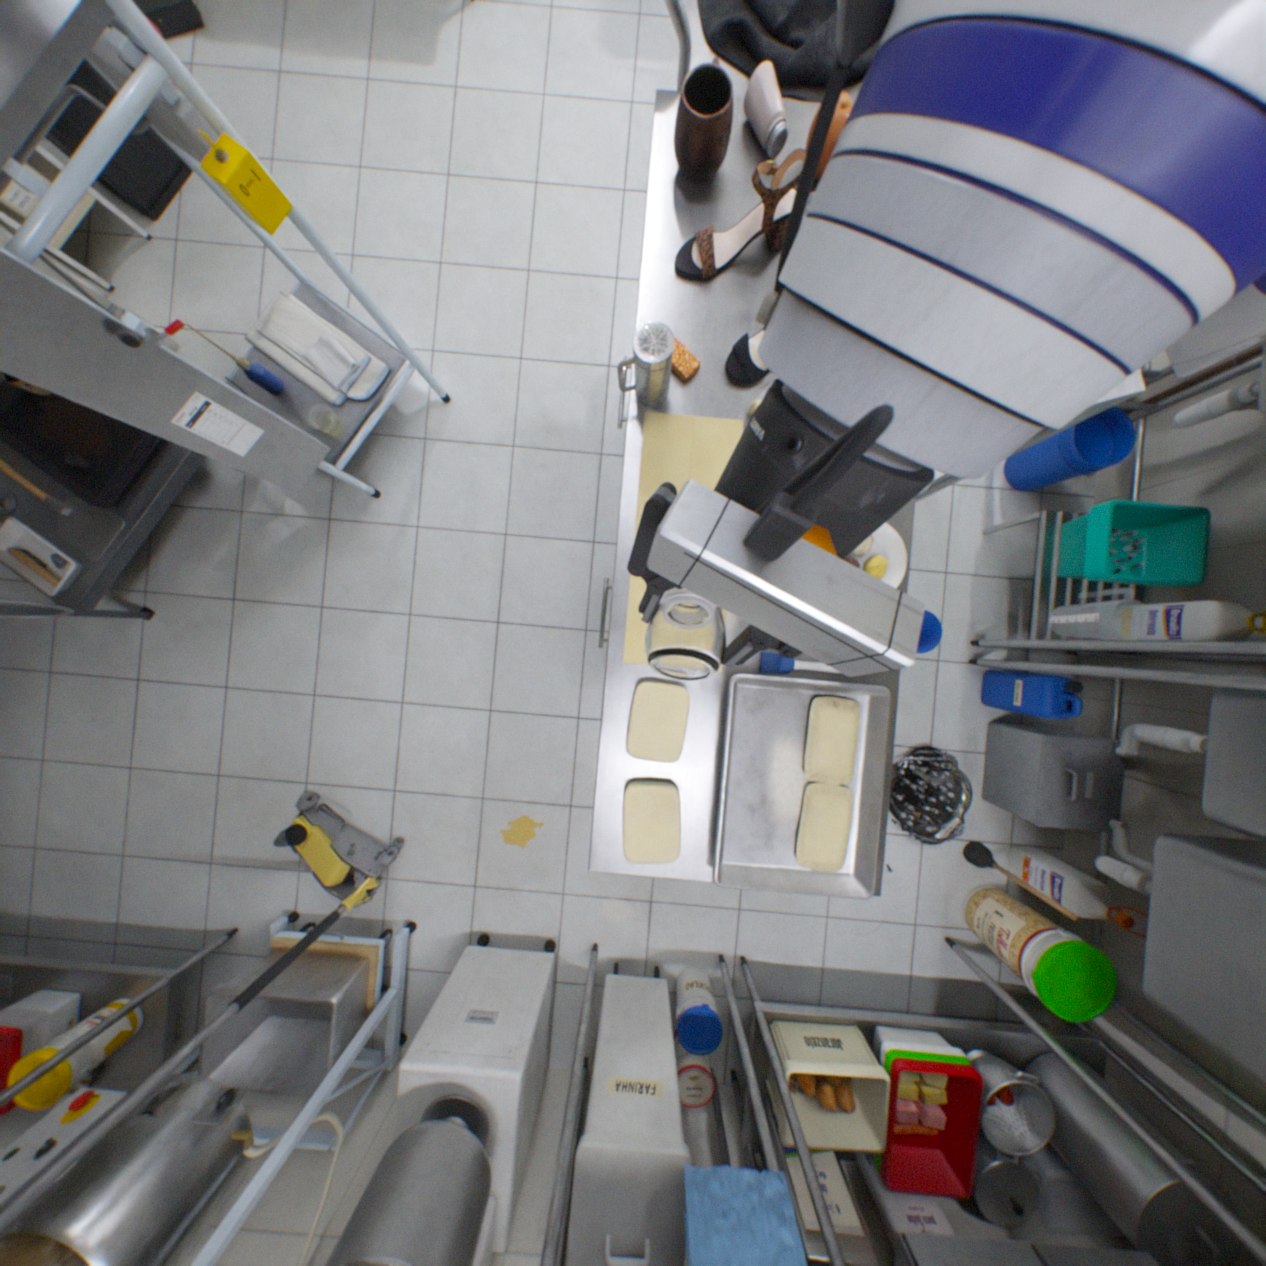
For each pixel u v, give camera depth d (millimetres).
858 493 101
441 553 1464
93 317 649
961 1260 749
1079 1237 1146
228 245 1464
